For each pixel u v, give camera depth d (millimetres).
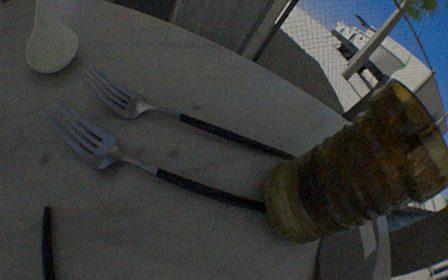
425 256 208
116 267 57
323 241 116
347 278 90
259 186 133
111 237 67
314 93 2669
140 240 74
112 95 116
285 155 162
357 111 1665
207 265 79
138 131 117
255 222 111
